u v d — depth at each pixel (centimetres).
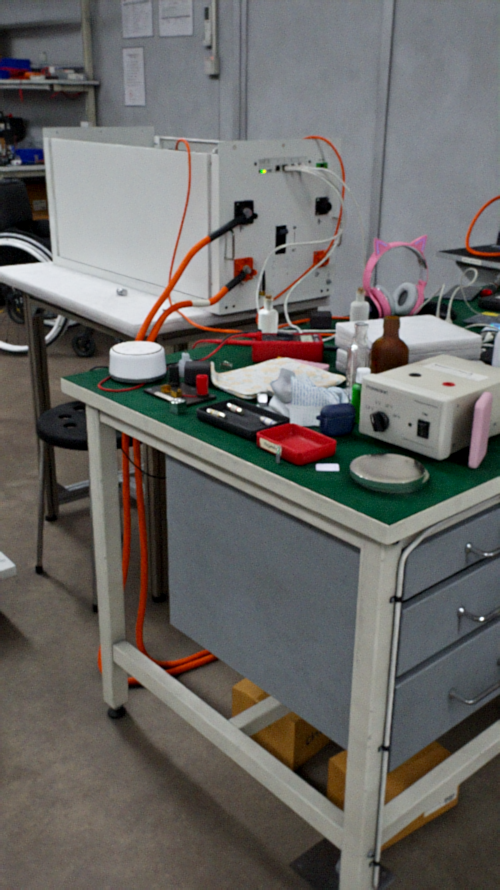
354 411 132.4
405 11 379.6
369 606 116.7
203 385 147.3
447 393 122.5
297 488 117.3
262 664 147.6
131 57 534.7
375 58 397.1
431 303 205.8
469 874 150.5
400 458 120.4
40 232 465.9
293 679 142.0
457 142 374.7
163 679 168.0
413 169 395.2
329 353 176.6
